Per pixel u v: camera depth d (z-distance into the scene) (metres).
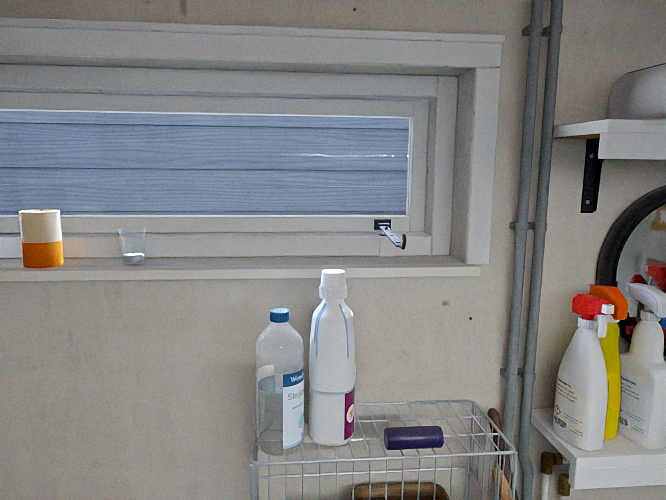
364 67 1.047
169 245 1.130
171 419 1.100
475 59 1.028
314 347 0.924
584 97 1.074
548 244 1.118
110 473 1.106
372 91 1.119
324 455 1.147
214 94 1.131
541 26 1.001
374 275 1.050
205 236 1.139
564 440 1.042
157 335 1.068
